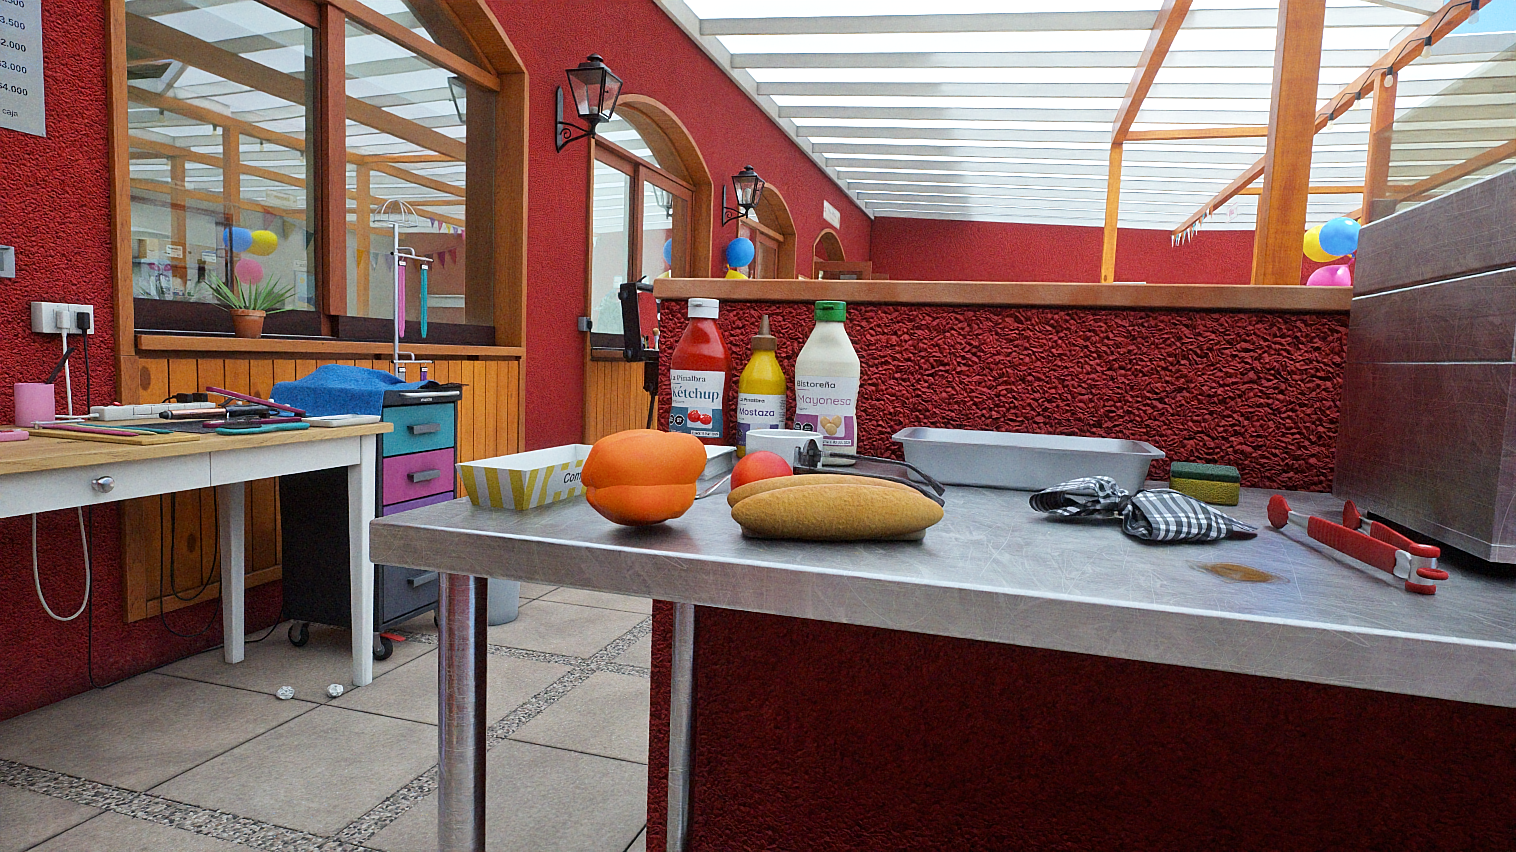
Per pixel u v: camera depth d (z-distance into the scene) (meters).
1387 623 0.471
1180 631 0.486
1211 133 7.186
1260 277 2.567
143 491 1.772
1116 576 0.553
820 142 9.566
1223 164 8.927
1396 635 0.456
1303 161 2.486
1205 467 0.917
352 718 2.224
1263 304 0.993
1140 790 1.080
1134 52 6.010
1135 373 1.045
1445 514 0.637
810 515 0.606
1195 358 1.025
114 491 1.714
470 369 3.860
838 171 10.967
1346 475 0.827
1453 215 0.654
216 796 1.824
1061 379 1.070
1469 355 0.618
